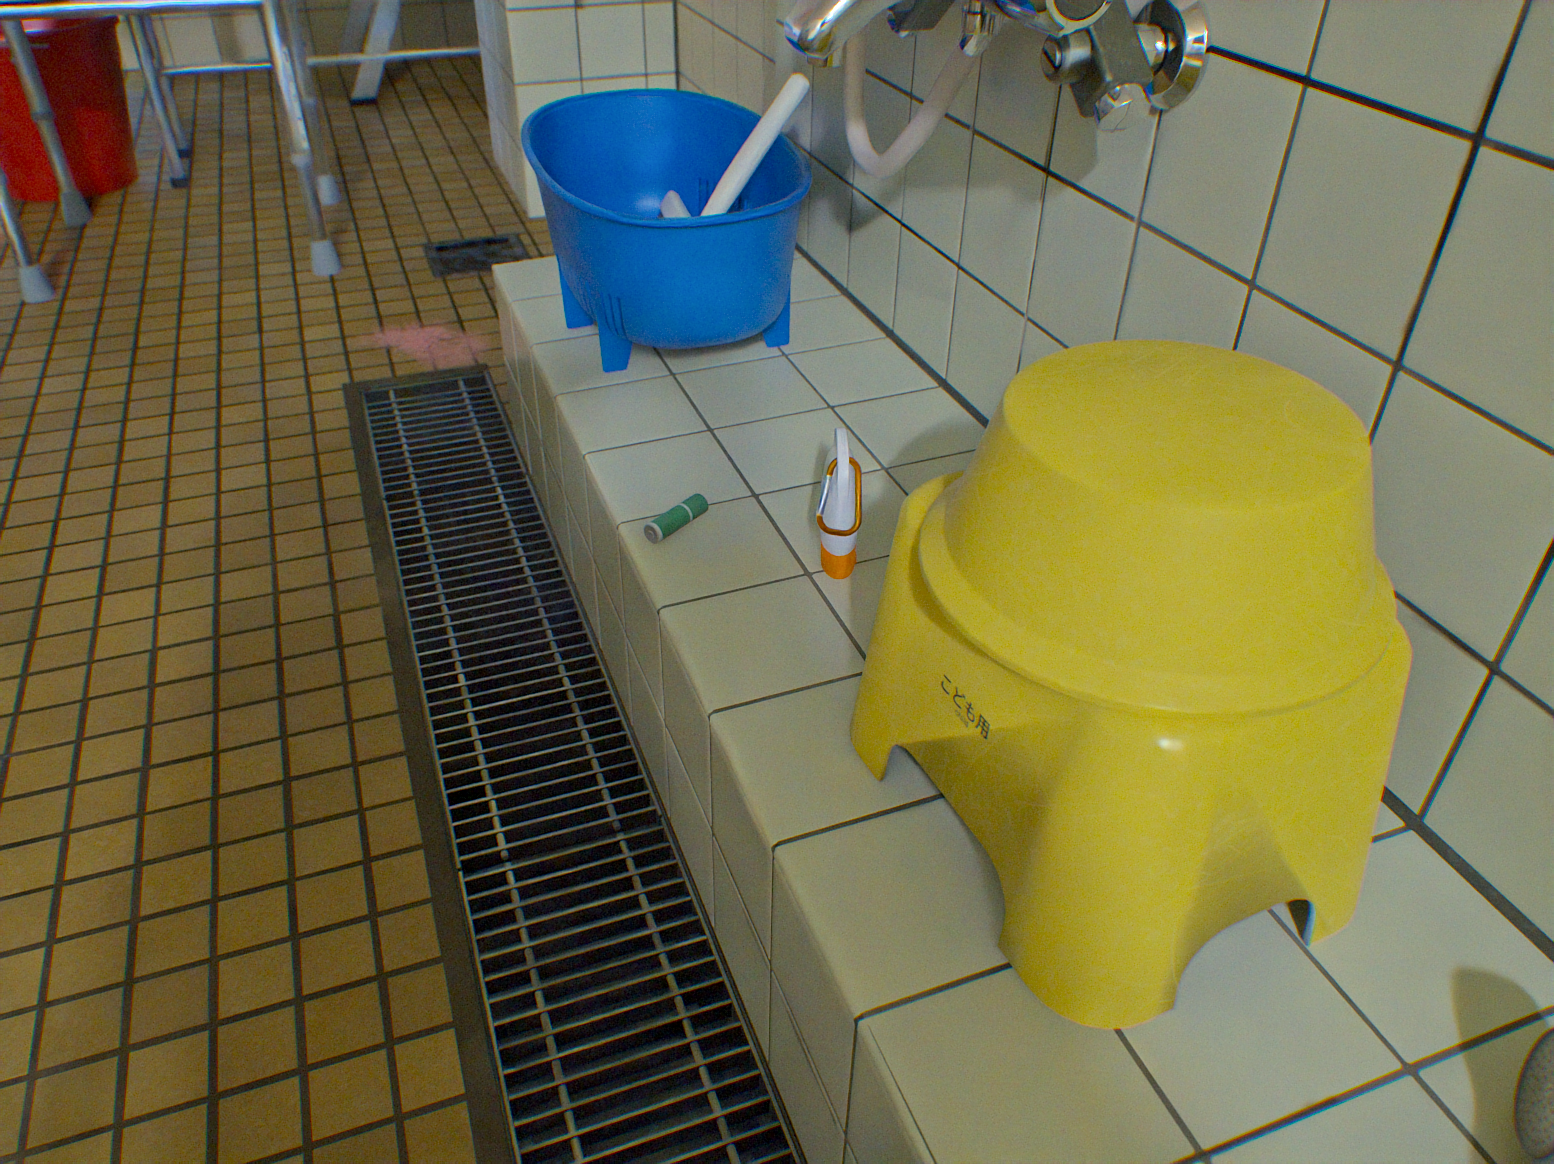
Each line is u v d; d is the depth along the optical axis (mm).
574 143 1112
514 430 1271
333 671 965
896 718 570
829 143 1072
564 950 831
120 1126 654
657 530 766
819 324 1049
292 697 939
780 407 926
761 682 665
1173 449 428
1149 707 420
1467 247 488
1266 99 574
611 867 812
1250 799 442
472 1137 650
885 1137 489
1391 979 506
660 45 1758
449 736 915
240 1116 658
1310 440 432
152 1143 645
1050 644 437
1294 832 467
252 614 1025
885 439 883
